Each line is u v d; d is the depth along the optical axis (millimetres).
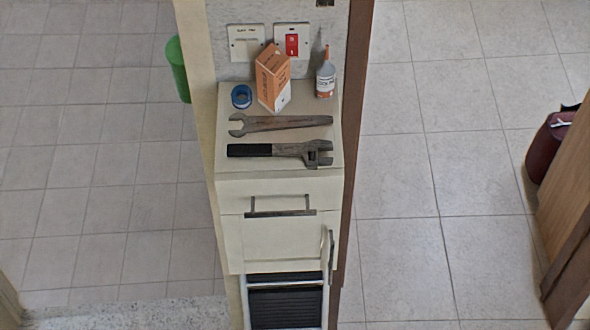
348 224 2087
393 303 2388
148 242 2531
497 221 2584
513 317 2364
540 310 2381
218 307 2368
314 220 1330
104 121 2869
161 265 2476
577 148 2229
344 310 2371
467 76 3014
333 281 2018
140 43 3138
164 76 3019
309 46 1279
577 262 2121
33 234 2556
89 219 2591
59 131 2840
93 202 2635
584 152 2181
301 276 1890
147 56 3090
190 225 2573
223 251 1857
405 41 3145
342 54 1310
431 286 2426
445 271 2461
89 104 2925
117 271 2464
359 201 2633
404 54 3097
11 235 2555
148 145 2795
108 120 2872
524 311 2378
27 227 2574
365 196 2647
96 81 3000
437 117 2879
